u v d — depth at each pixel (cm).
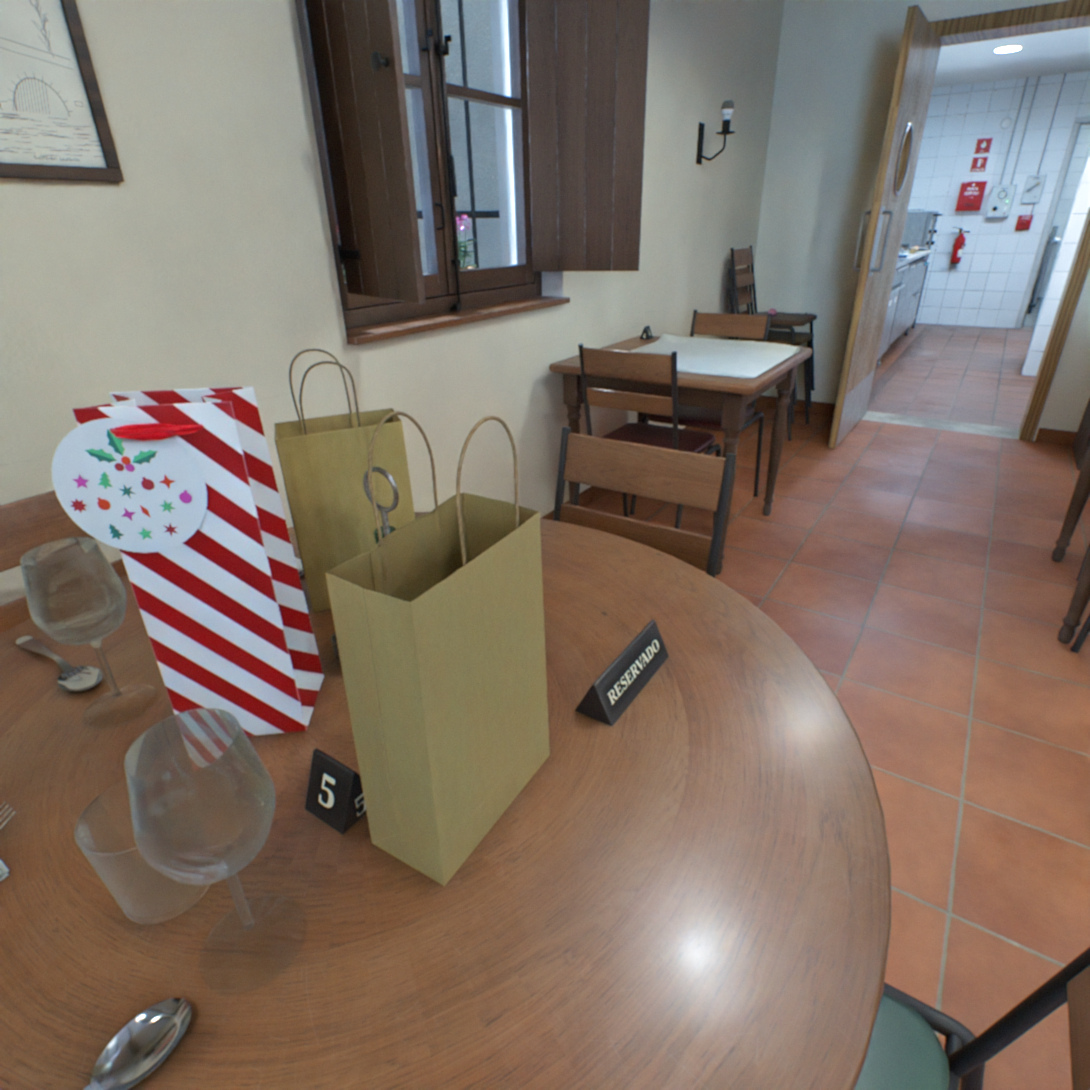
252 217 145.4
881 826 57.1
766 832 56.8
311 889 52.7
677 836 56.6
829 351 431.4
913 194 773.0
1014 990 114.0
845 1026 43.1
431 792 48.1
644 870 53.7
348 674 47.7
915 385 520.3
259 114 141.4
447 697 46.8
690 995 45.0
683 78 295.6
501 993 45.3
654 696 73.3
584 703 70.0
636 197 227.0
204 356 143.6
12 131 107.8
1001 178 721.1
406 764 48.1
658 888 52.2
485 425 233.1
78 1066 41.8
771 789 61.0
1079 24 326.0
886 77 361.8
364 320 189.9
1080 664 195.7
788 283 429.5
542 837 56.7
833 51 370.4
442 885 52.8
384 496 88.0
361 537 89.1
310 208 156.6
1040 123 690.3
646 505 311.3
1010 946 120.9
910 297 645.7
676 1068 41.1
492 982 46.0
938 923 125.0
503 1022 43.7
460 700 48.4
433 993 45.4
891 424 424.4
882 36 356.1
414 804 49.5
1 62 104.7
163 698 74.6
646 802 59.9
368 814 54.7
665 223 314.0
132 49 119.6
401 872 53.9
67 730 70.1
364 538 89.3
